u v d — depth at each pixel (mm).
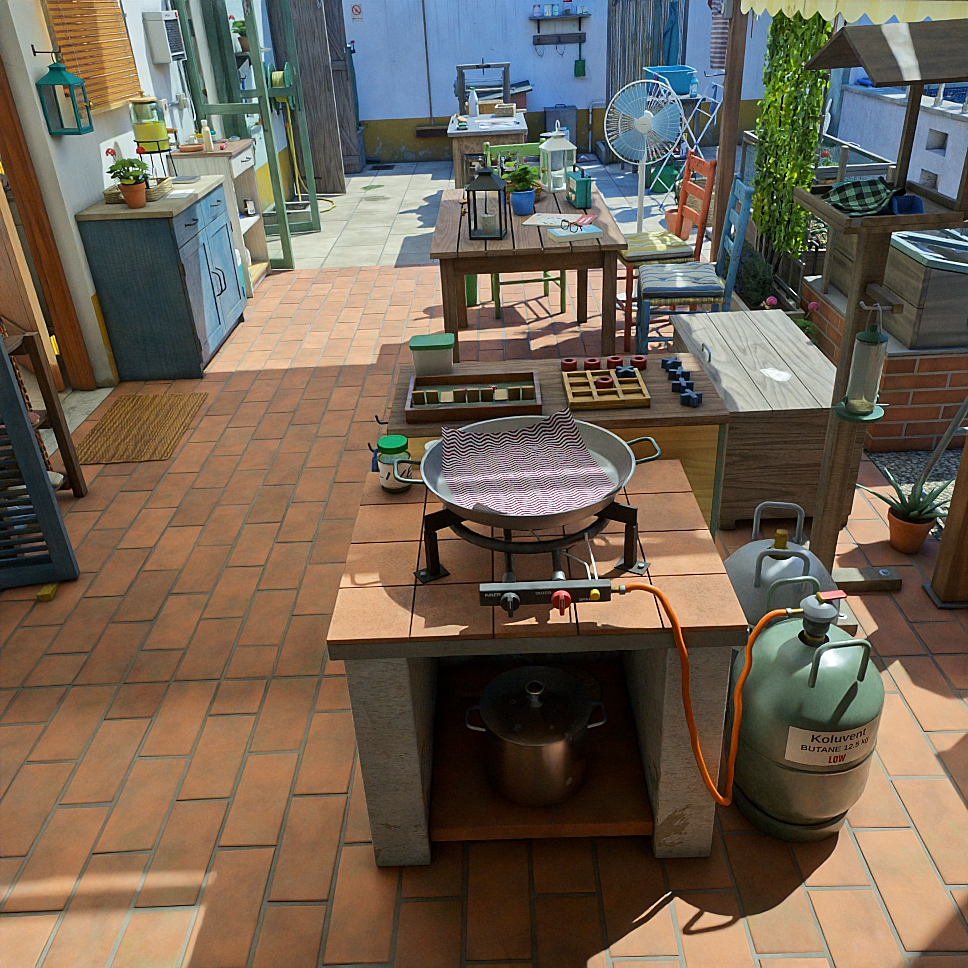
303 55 8005
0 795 2146
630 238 4558
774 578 2013
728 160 4893
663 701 1689
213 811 2068
